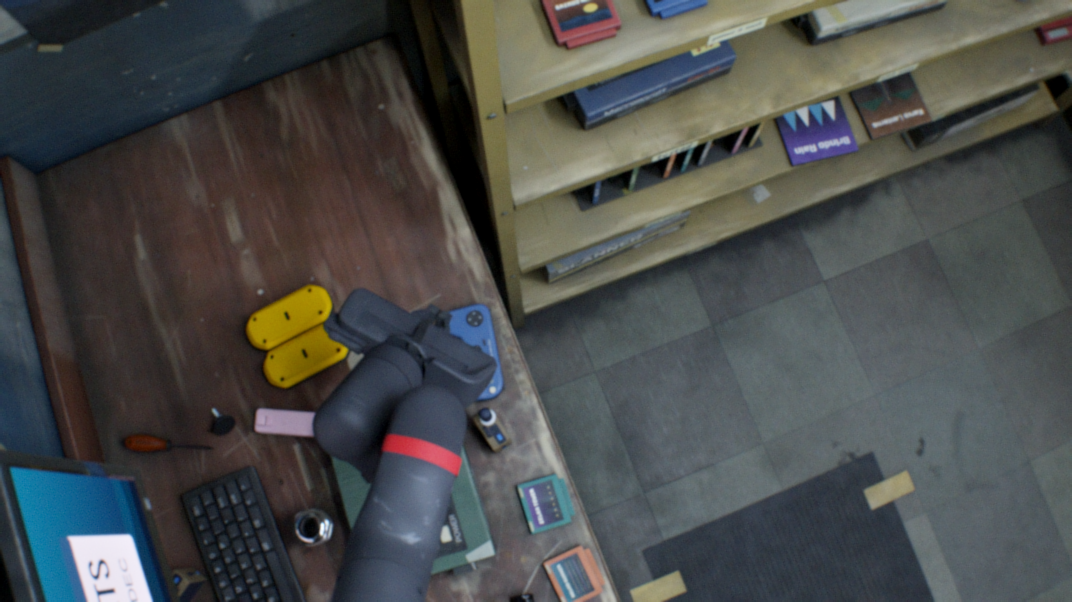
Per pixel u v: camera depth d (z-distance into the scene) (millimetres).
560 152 1342
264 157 1462
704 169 1718
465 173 2141
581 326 2161
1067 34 1760
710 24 1014
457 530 1266
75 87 1296
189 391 1375
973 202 2227
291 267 1420
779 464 2083
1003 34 1395
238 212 1441
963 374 2127
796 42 1383
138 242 1431
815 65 1374
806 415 2108
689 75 1306
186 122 1479
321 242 1428
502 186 1229
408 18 1493
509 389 1374
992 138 2268
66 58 1224
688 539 2044
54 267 1417
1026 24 1394
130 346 1392
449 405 911
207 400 1372
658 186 1710
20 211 1355
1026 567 2018
